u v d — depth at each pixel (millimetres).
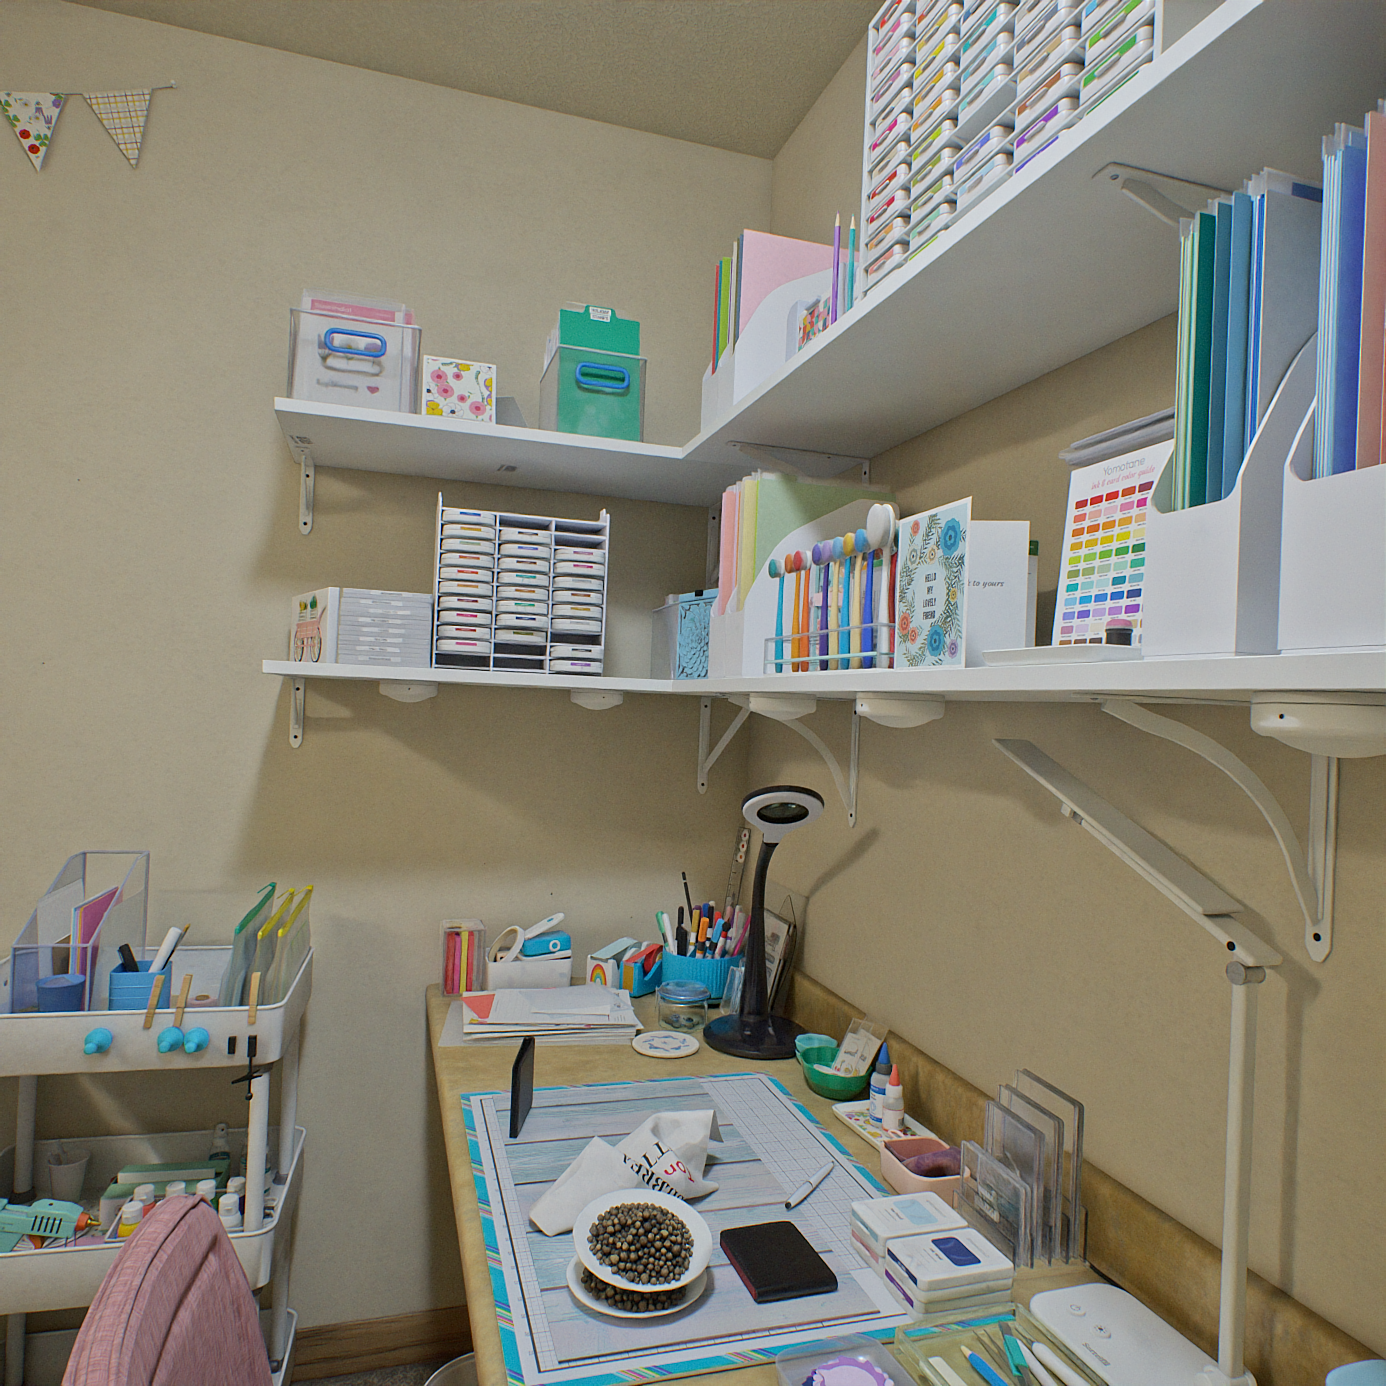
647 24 1673
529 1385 777
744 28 1672
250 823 1772
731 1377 806
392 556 1843
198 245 1741
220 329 1753
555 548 1639
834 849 1654
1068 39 761
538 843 1929
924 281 932
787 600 1372
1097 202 777
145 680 1719
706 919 1751
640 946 1928
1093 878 1055
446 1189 1880
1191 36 606
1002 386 1217
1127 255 863
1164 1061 950
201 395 1744
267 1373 943
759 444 1530
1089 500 824
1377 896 755
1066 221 809
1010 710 1207
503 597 1604
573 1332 841
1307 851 814
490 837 1901
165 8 1683
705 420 1581
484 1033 1565
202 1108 1751
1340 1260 771
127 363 1708
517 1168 1130
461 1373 1497
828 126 1805
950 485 1358
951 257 881
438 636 1578
